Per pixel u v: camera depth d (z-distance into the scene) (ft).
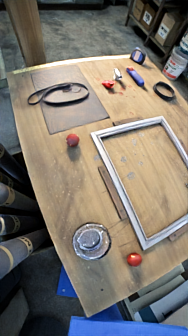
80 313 3.117
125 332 1.018
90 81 1.782
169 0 6.000
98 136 1.482
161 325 1.076
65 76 1.761
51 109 1.560
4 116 4.612
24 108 1.530
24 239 1.728
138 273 1.152
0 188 1.556
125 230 1.266
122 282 1.113
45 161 1.372
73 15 7.548
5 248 1.151
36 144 1.413
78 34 6.871
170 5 5.899
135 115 1.683
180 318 2.001
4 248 1.138
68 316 3.064
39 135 1.447
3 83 4.843
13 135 4.432
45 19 7.029
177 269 3.193
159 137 1.629
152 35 6.829
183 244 1.278
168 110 1.805
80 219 1.252
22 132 1.435
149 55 7.025
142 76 1.975
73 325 0.993
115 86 1.807
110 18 8.001
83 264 1.133
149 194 1.398
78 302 3.201
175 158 1.571
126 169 1.448
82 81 1.758
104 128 1.564
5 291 2.391
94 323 1.014
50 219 1.219
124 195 1.348
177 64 5.615
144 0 6.750
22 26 1.557
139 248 1.227
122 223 1.283
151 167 1.492
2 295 2.276
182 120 1.788
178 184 1.475
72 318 1.011
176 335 1.054
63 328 2.940
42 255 3.497
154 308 2.309
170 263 1.206
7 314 2.314
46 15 7.181
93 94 1.697
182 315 2.024
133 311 2.551
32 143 1.411
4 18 6.583
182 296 2.369
